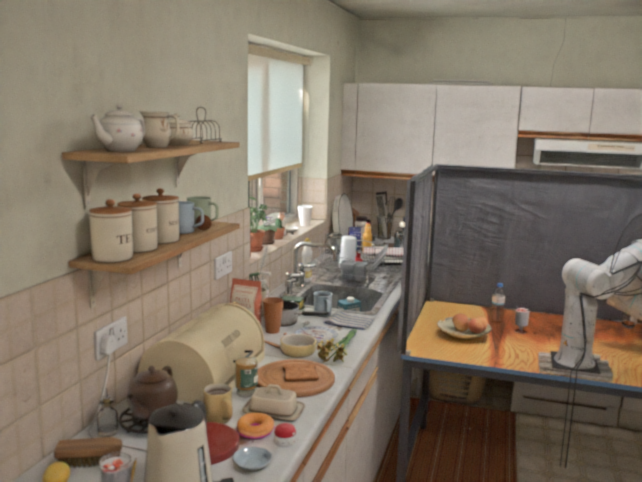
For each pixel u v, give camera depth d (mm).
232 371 2060
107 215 1617
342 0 3573
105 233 1626
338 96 4003
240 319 2222
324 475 2038
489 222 3390
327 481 2083
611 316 3313
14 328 1499
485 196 3367
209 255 2448
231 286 2668
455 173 3390
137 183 1949
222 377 1988
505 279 3419
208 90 2338
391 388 3198
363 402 2544
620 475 3265
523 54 4039
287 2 3022
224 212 2558
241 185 2695
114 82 1796
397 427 3675
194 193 2304
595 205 3220
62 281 1648
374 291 3214
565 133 3768
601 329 3165
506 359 2753
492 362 2716
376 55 4298
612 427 3758
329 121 3861
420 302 3390
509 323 3213
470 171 3361
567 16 3920
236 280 2543
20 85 1461
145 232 1758
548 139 3727
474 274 3465
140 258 1702
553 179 3252
